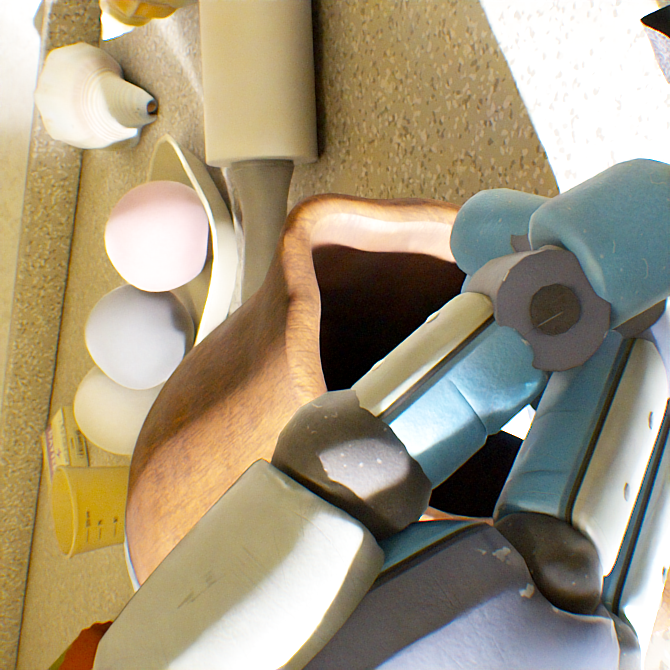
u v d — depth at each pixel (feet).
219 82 1.779
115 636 0.429
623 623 0.474
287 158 1.801
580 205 0.465
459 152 1.507
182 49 2.387
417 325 1.365
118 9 2.283
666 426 0.536
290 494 0.429
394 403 0.443
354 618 0.418
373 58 1.695
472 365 0.447
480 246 0.596
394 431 0.441
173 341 2.250
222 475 1.158
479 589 0.417
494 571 0.421
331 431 0.438
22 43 2.883
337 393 0.456
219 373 1.190
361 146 1.736
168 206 2.124
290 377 1.038
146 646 0.415
